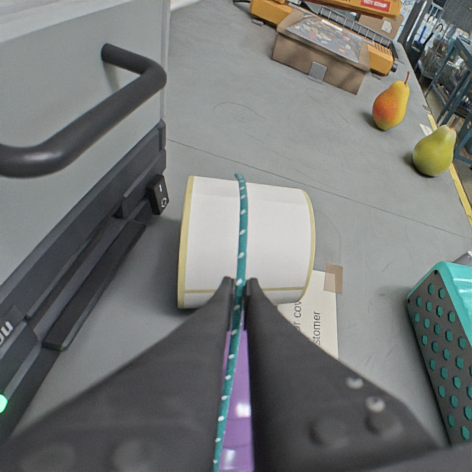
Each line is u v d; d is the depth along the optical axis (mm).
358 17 1447
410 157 556
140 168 198
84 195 149
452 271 261
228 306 87
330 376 52
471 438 207
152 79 124
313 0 720
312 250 204
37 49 92
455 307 241
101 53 125
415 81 969
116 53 127
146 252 230
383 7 726
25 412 140
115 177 170
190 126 353
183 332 61
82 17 107
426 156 496
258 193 202
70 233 142
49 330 145
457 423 221
